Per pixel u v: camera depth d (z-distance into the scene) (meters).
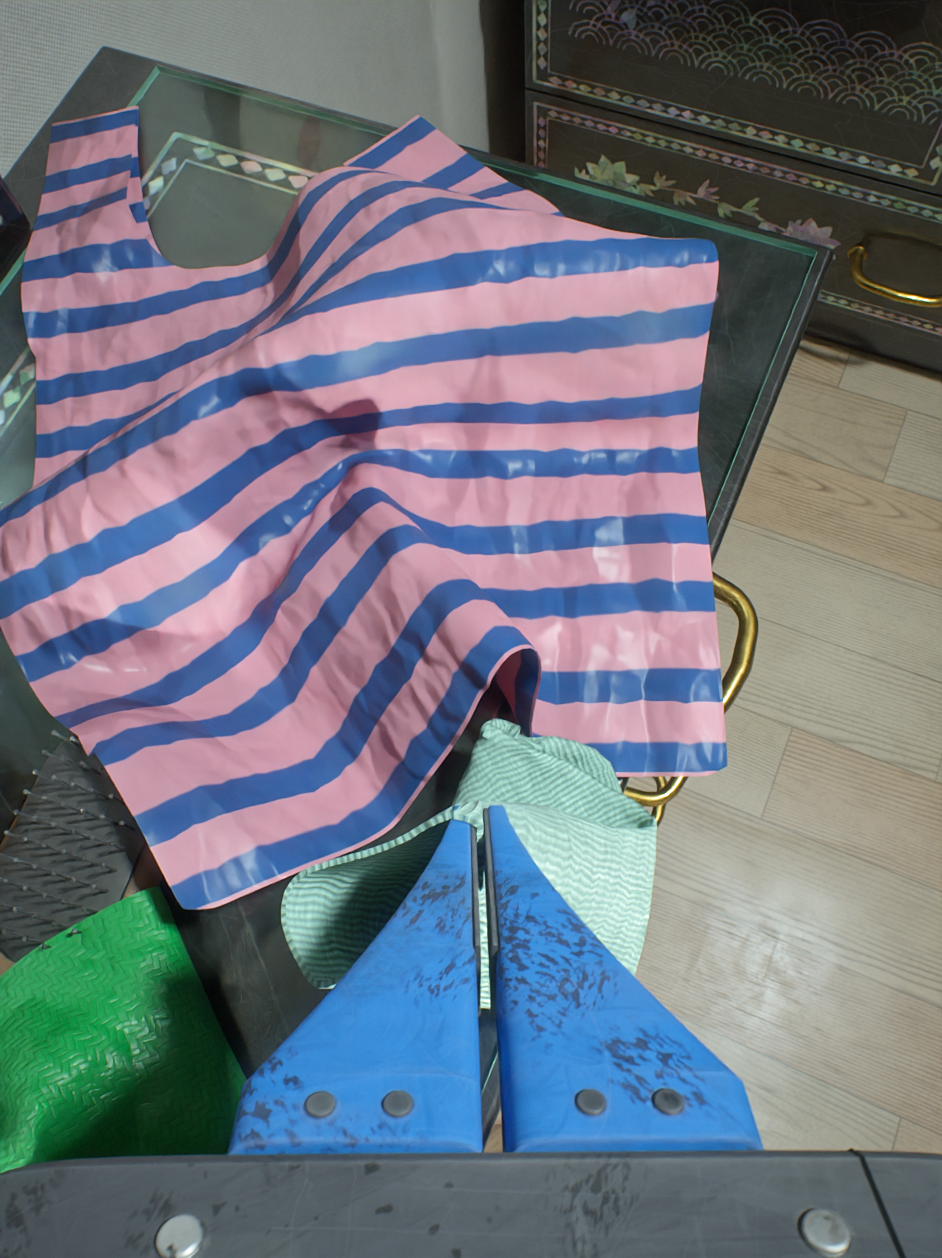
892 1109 0.983
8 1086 0.331
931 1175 0.132
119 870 0.381
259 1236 0.125
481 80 1.154
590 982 0.175
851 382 1.279
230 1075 0.356
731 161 1.070
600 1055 0.159
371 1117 0.148
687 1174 0.132
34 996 0.353
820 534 1.207
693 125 1.050
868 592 1.176
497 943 0.187
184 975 0.364
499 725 0.380
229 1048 0.366
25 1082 0.328
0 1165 0.313
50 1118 0.323
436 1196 0.129
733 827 1.090
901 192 1.019
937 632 1.153
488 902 0.200
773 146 1.033
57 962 0.358
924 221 1.038
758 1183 0.131
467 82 1.119
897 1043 1.003
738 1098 0.152
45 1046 0.336
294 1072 0.156
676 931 1.056
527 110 1.122
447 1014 0.168
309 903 0.257
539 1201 0.129
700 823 1.094
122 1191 0.130
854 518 1.211
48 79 0.571
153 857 0.387
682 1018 1.025
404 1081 0.154
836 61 0.926
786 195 1.079
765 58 0.953
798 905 1.057
